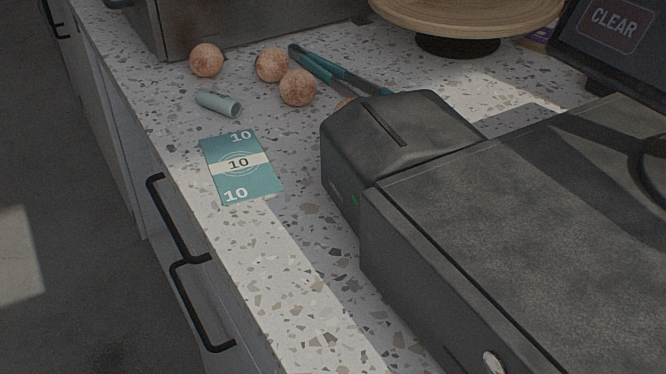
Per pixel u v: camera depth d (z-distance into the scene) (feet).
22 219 6.591
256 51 3.069
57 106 8.468
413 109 1.975
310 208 2.101
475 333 1.335
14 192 6.965
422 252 1.448
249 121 2.551
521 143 1.784
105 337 5.326
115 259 6.082
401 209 1.570
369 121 1.907
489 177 1.659
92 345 5.262
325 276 1.850
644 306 1.297
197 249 2.765
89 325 5.434
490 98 2.660
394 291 1.646
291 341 1.663
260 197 2.154
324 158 2.049
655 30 1.406
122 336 5.331
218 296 2.670
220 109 2.550
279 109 2.622
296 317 1.728
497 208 1.557
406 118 1.924
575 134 1.815
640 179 1.635
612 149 1.751
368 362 1.605
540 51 2.983
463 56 2.944
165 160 2.342
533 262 1.405
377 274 1.712
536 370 1.187
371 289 1.805
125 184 5.368
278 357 1.624
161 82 2.834
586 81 2.679
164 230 5.810
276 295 1.794
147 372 5.036
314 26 3.294
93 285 5.812
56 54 9.757
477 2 2.822
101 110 5.069
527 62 2.918
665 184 1.573
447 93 2.701
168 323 5.434
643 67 1.421
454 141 1.831
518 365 1.224
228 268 1.884
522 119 2.521
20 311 5.577
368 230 1.669
